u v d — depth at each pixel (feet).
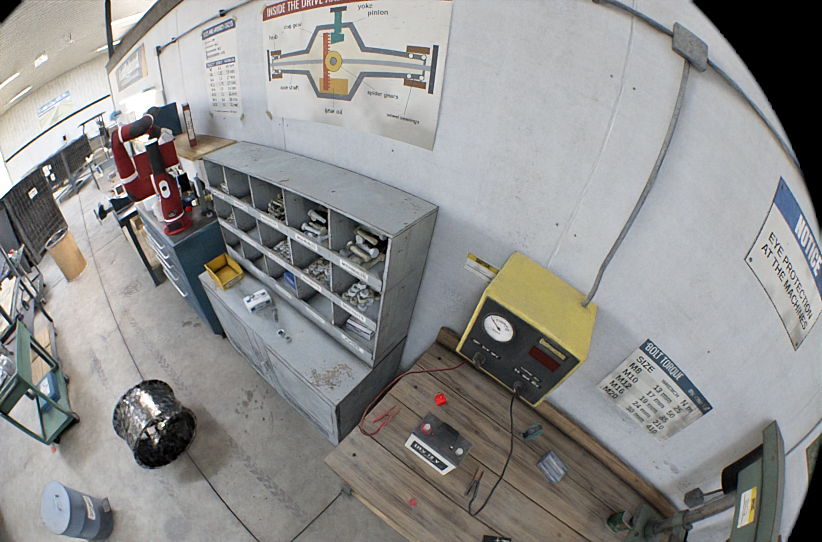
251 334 4.819
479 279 3.225
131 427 4.408
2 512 3.107
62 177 14.057
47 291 8.797
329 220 2.864
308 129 3.410
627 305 2.022
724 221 0.824
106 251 10.242
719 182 0.705
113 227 11.512
